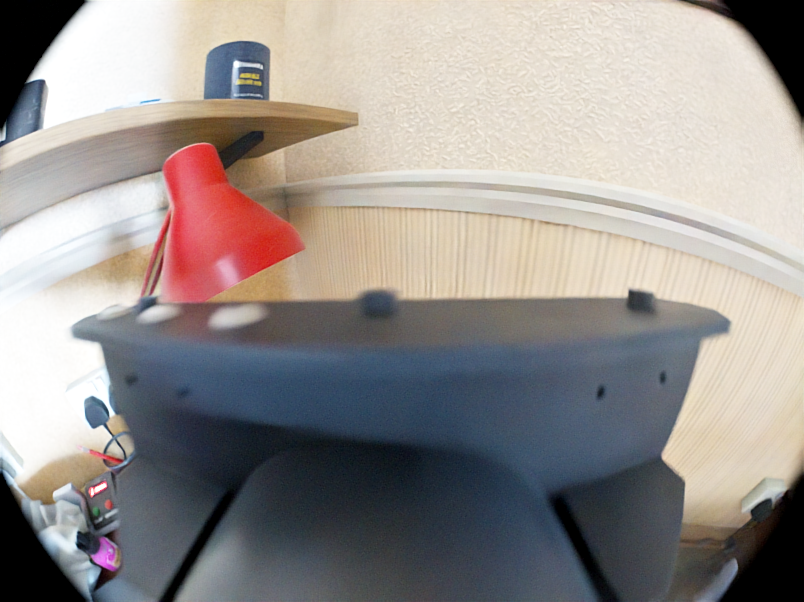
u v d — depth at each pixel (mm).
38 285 149
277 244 169
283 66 419
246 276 149
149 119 119
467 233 358
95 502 155
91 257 234
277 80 428
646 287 241
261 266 156
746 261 137
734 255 147
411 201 380
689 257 195
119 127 100
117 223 259
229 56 212
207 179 157
